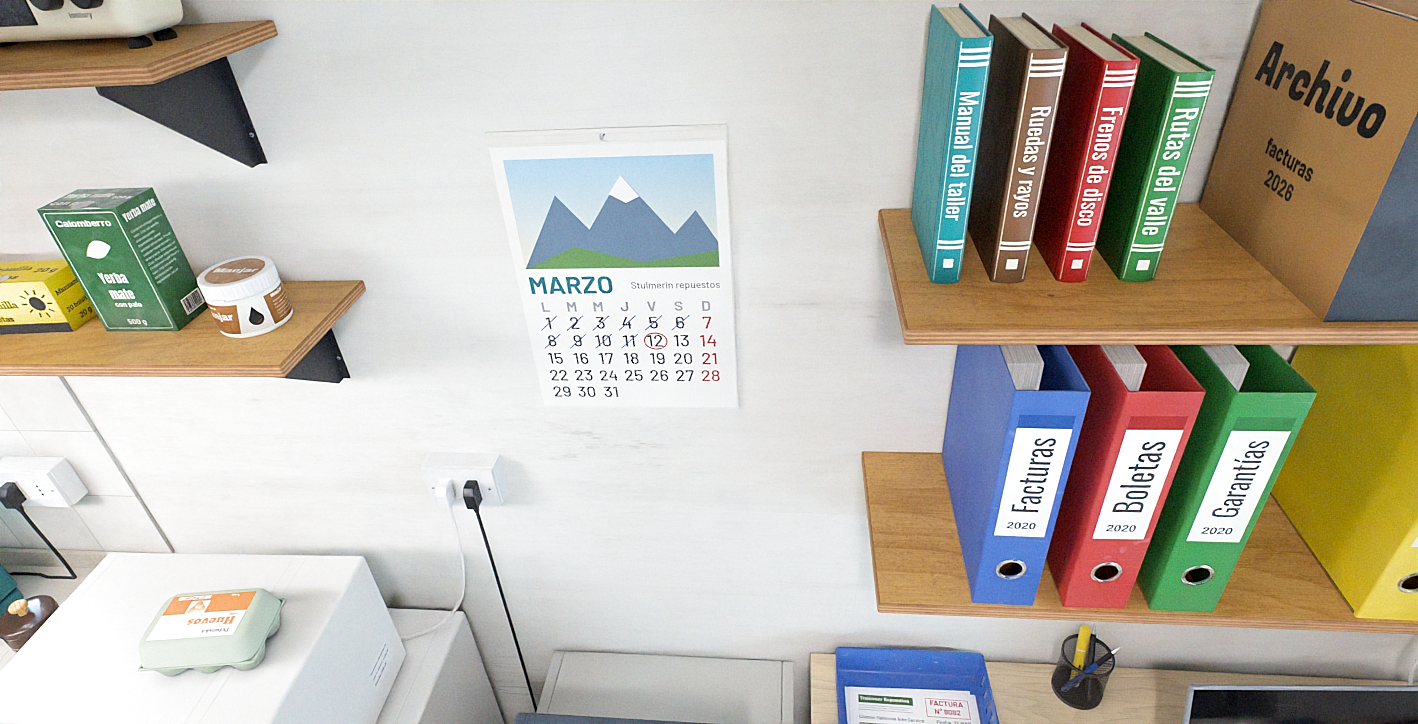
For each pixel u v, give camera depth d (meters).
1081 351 0.863
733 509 1.285
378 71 0.932
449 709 1.382
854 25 0.850
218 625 1.037
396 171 1.004
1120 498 0.823
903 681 1.385
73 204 0.931
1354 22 0.655
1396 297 0.672
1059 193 0.775
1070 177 0.744
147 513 1.435
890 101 0.892
